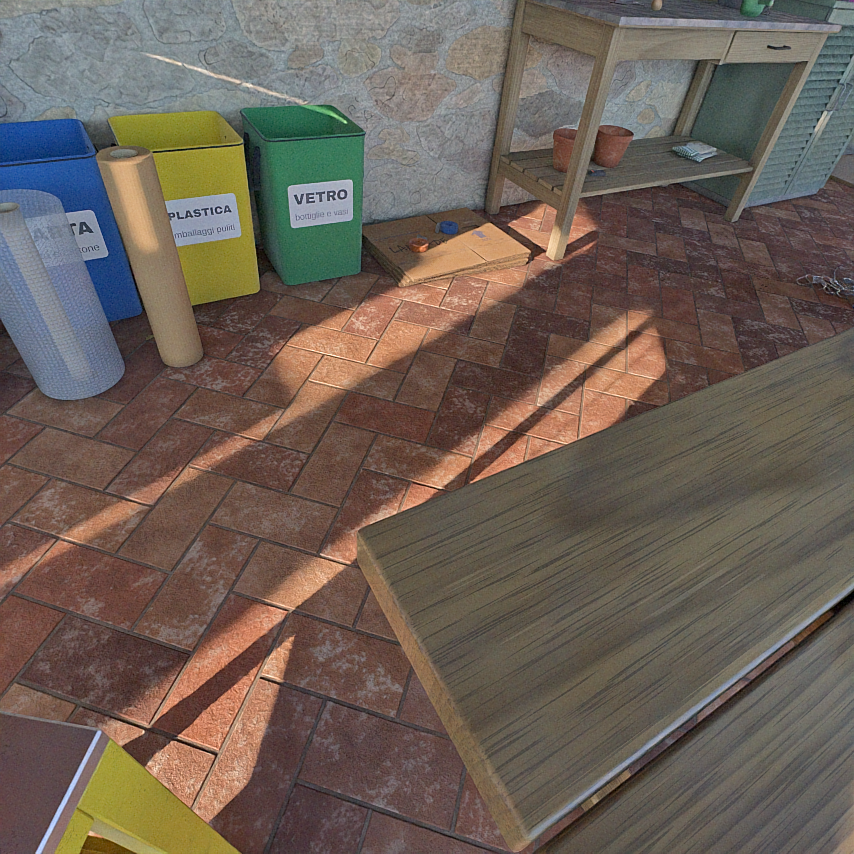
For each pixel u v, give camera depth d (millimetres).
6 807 261
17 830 255
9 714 289
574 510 417
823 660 346
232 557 1203
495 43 2192
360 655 1074
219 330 1795
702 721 317
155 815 371
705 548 402
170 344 1579
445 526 396
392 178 2350
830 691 332
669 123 2963
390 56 2024
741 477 458
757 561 398
